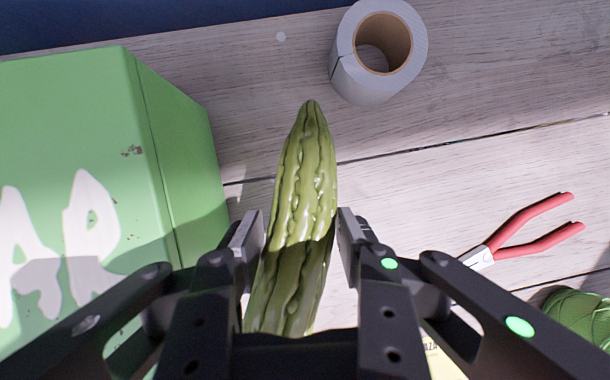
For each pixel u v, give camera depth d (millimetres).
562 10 263
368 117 252
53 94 118
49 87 117
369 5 199
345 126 251
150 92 138
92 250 122
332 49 225
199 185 183
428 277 69
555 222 274
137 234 124
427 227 262
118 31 259
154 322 68
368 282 57
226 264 73
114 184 122
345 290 259
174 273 73
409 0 249
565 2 263
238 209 246
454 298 61
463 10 254
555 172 271
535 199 271
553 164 270
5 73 116
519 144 266
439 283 66
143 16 245
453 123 260
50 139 119
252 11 268
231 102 241
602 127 273
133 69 126
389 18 205
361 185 254
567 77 267
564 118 269
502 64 261
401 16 201
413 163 258
